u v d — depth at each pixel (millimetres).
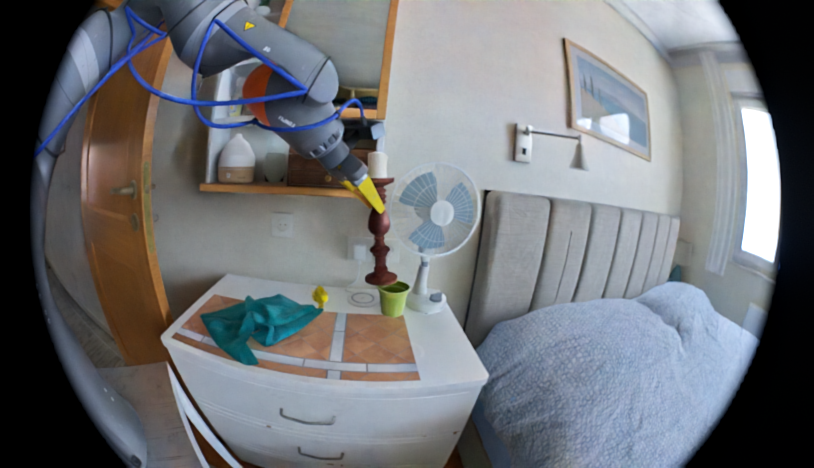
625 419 262
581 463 211
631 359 388
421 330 639
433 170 846
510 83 829
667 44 795
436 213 656
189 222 749
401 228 863
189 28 181
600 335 506
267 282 793
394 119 802
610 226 846
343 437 453
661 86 957
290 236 809
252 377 382
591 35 833
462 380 447
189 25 178
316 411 426
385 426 457
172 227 736
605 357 426
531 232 801
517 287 830
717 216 687
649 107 955
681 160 1091
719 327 324
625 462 140
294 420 389
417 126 815
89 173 371
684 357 341
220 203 761
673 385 262
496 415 514
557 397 398
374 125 451
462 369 483
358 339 573
